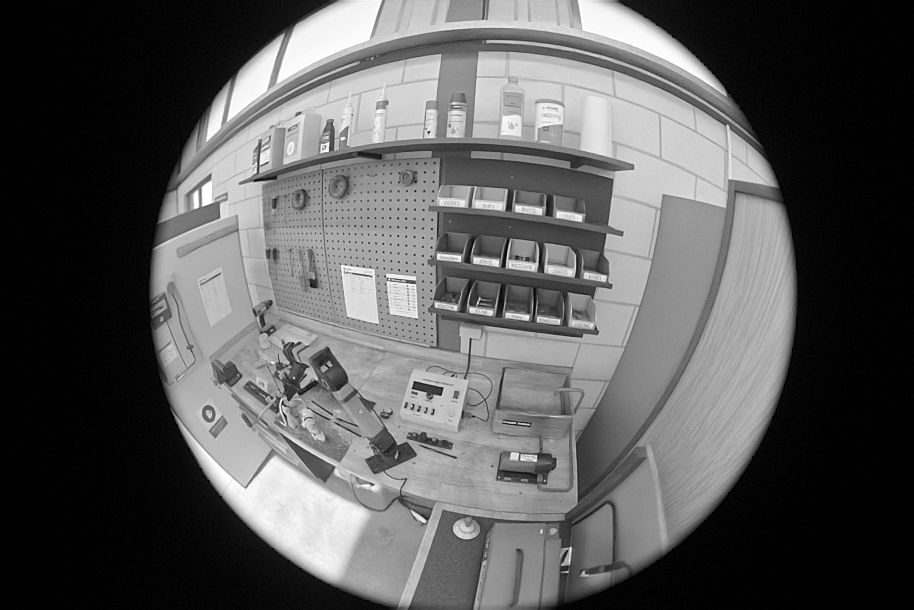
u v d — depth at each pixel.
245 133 0.977
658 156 0.740
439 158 0.923
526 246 0.995
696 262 0.583
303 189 1.071
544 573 0.275
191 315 0.696
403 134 0.916
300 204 1.058
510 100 0.663
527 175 0.896
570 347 1.165
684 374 0.543
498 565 0.312
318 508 0.979
